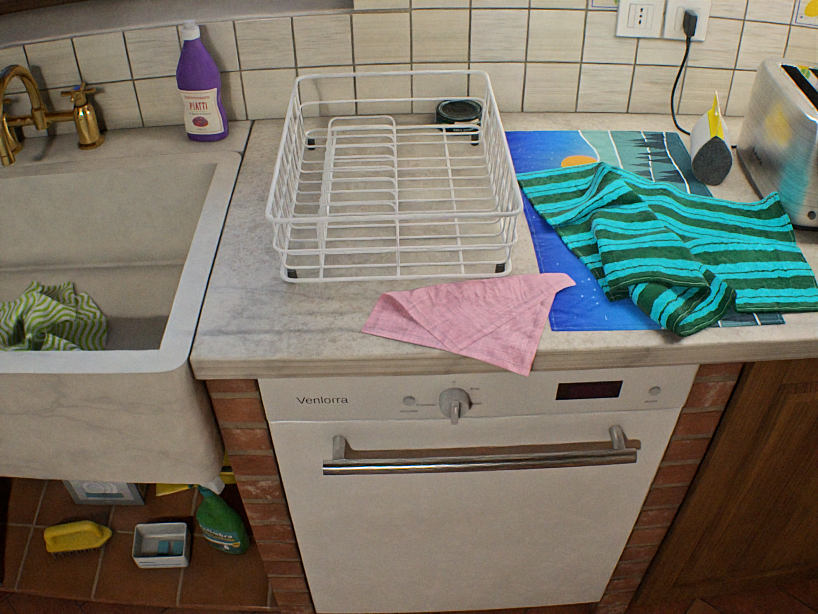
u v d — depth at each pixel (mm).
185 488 1697
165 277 1353
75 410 940
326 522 1204
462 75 1298
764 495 1177
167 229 1336
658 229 1021
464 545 1261
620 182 1078
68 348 1171
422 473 1110
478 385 971
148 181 1268
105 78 1283
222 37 1240
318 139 1292
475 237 1068
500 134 1044
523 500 1166
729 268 989
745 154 1176
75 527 1519
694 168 1153
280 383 965
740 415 1020
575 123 1317
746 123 1170
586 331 920
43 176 1253
